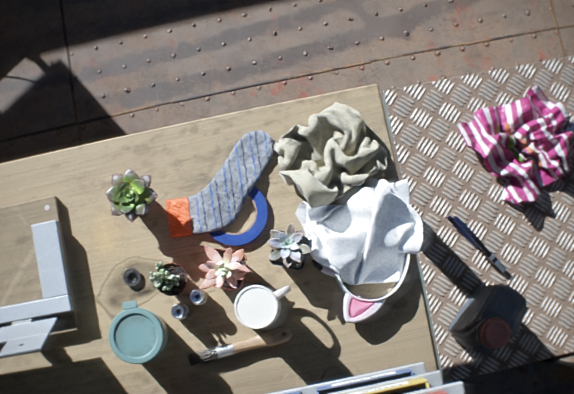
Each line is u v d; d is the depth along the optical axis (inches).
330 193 60.26
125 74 99.36
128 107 98.87
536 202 83.98
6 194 63.56
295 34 99.15
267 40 99.18
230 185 62.24
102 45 99.90
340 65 98.53
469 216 84.08
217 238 62.16
